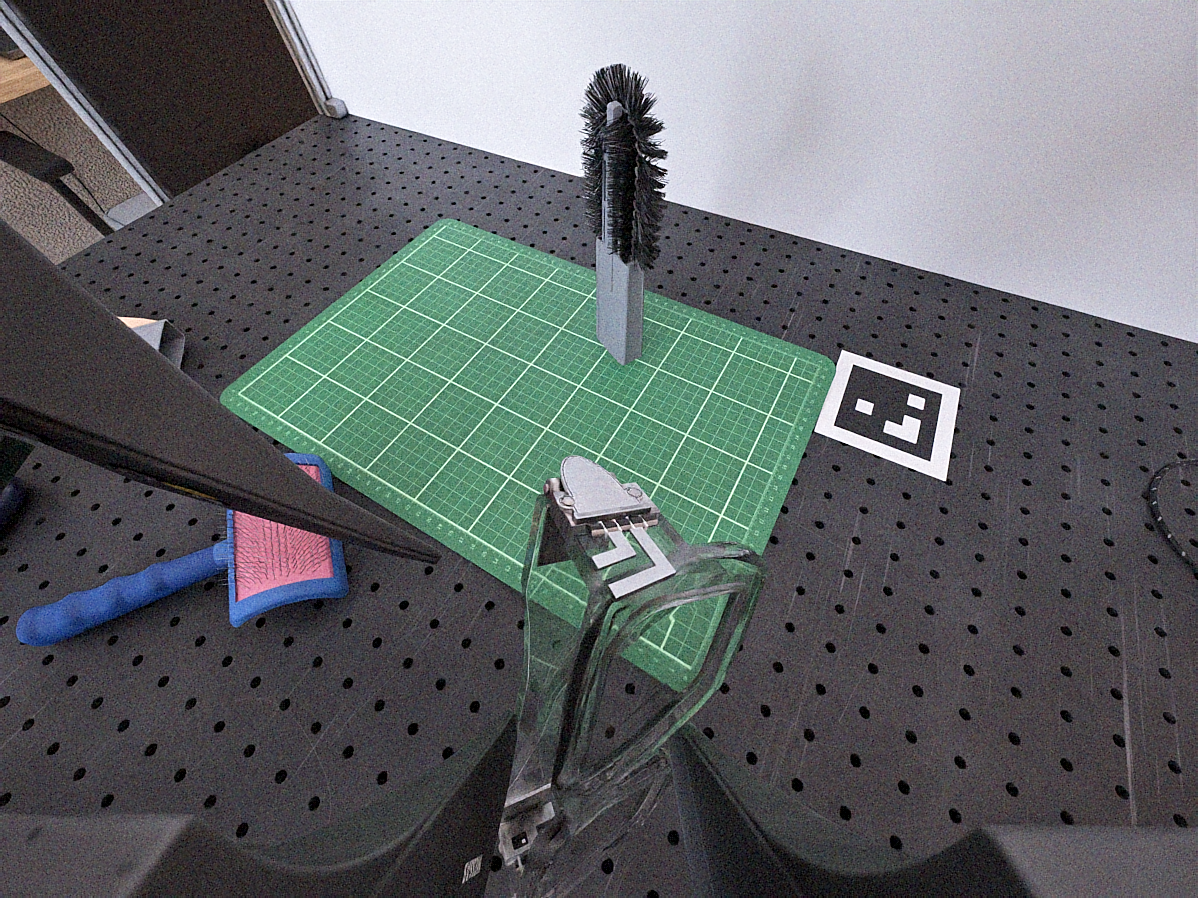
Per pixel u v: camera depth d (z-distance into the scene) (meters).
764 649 0.276
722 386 0.378
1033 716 0.256
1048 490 0.327
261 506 0.084
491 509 0.324
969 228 0.409
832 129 0.399
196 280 0.465
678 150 0.474
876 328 0.413
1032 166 0.358
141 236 0.506
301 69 0.604
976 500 0.324
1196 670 0.266
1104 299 0.403
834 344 0.404
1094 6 0.288
